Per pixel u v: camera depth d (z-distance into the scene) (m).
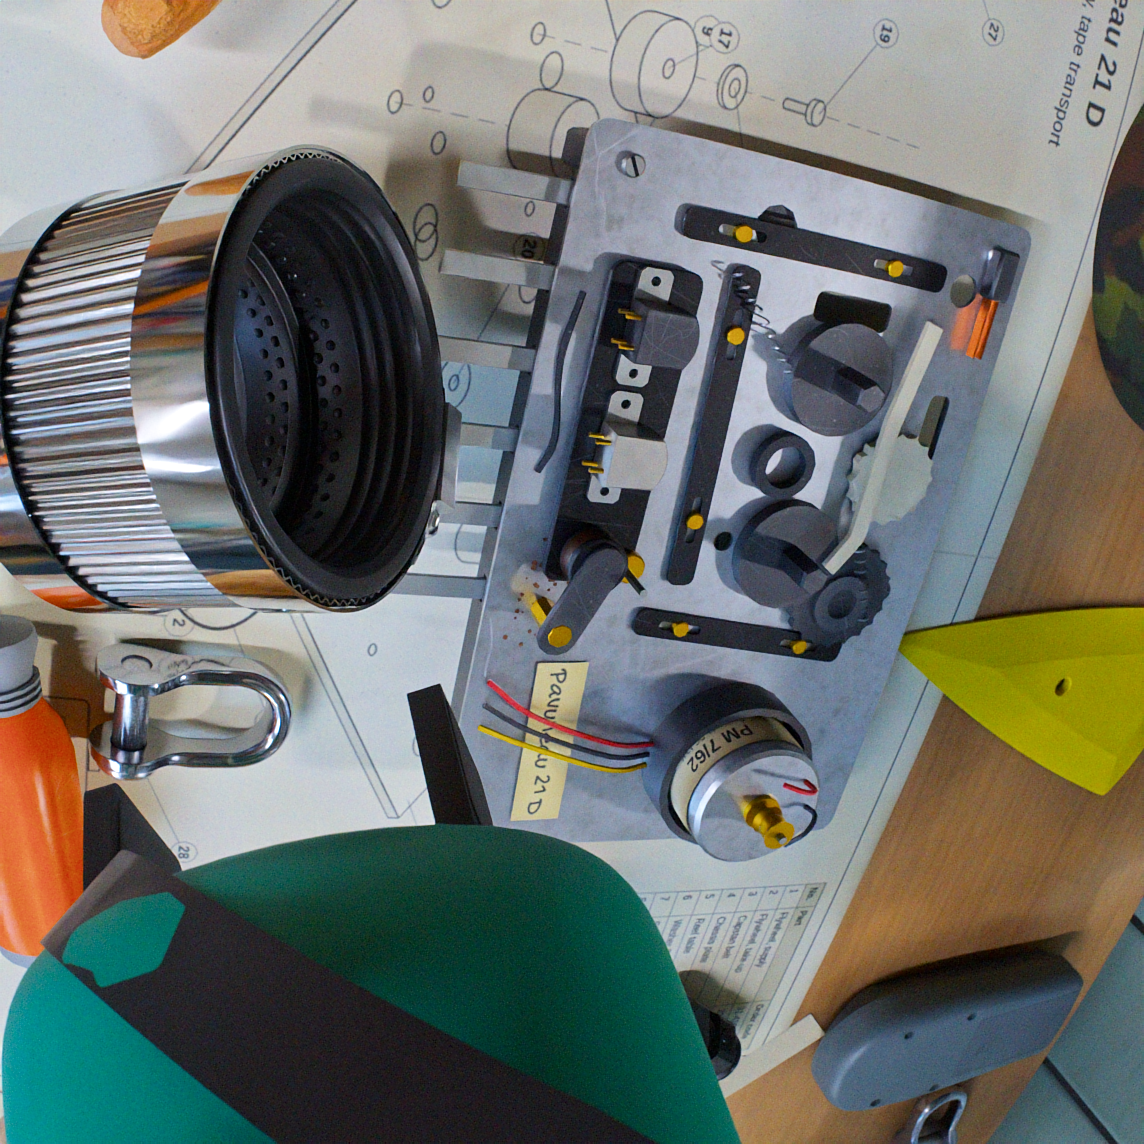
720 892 0.349
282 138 0.217
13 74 0.192
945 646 0.332
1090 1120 0.484
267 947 0.090
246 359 0.219
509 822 0.276
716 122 0.244
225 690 0.264
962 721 0.353
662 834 0.295
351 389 0.213
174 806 0.272
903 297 0.250
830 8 0.241
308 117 0.216
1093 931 0.445
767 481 0.254
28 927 0.234
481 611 0.251
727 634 0.272
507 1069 0.073
